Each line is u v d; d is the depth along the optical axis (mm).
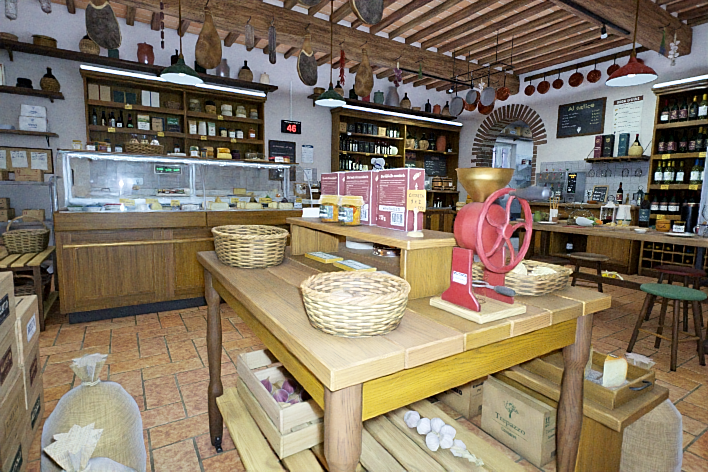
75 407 1070
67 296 2693
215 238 1239
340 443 571
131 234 2863
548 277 903
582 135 5702
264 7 4158
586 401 1091
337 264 1210
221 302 3333
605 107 5421
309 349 585
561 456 993
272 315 735
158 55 5024
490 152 7471
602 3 3473
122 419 1110
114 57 4618
